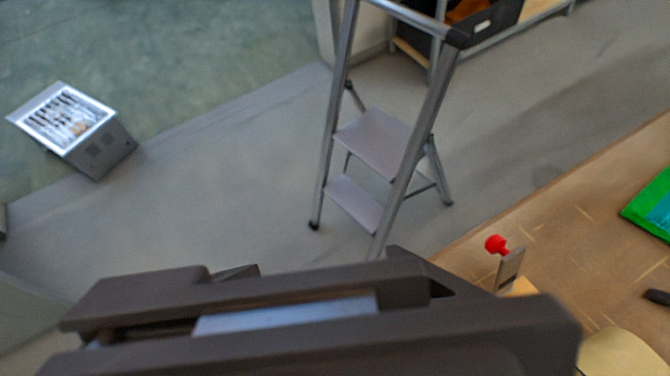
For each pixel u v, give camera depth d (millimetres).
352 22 1019
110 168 1998
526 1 2221
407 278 79
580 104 1869
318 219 1604
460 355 62
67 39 2845
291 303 80
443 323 65
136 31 2788
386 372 62
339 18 1957
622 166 640
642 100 1835
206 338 71
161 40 2676
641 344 382
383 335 64
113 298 89
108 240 1751
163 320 84
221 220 1737
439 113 1950
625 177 627
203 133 2081
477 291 105
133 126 2186
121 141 1986
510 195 1627
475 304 67
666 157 639
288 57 2380
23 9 3224
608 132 1752
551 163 1694
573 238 579
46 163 2099
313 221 1616
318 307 77
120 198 1888
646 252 553
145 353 70
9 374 1452
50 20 3051
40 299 1366
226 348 68
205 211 1778
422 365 62
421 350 64
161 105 2264
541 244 580
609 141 1723
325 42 2143
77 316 85
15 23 3096
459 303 68
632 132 677
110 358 71
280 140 1980
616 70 1970
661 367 367
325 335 67
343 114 2032
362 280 79
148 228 1762
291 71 2296
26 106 1999
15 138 2256
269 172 1865
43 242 1791
